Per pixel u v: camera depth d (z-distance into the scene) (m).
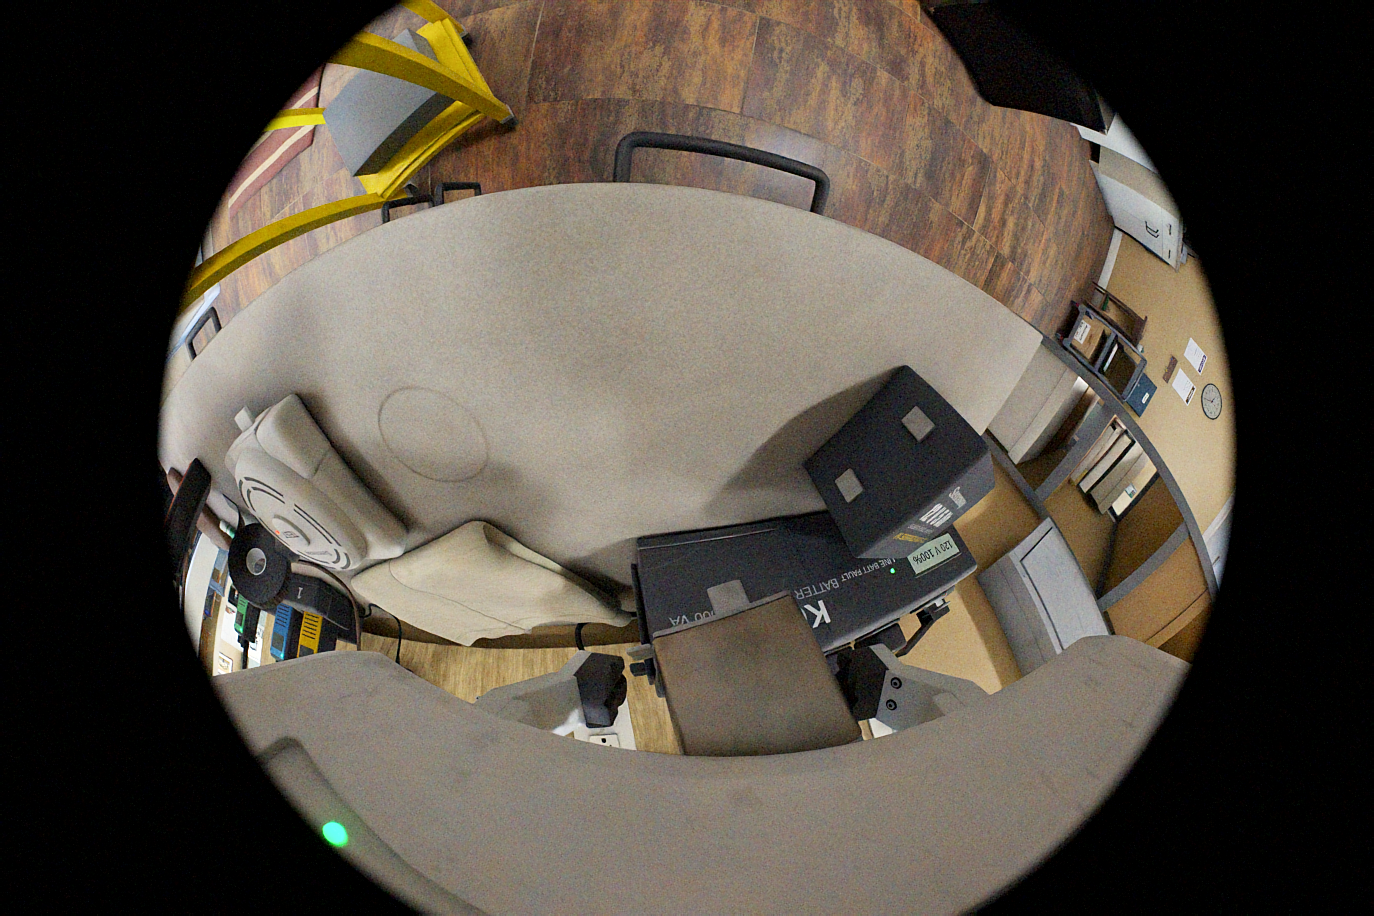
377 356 0.080
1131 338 0.753
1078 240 0.755
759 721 0.058
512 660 0.296
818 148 0.629
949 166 0.628
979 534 0.550
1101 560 0.481
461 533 0.152
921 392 0.136
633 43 0.325
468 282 0.078
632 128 0.533
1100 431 0.379
